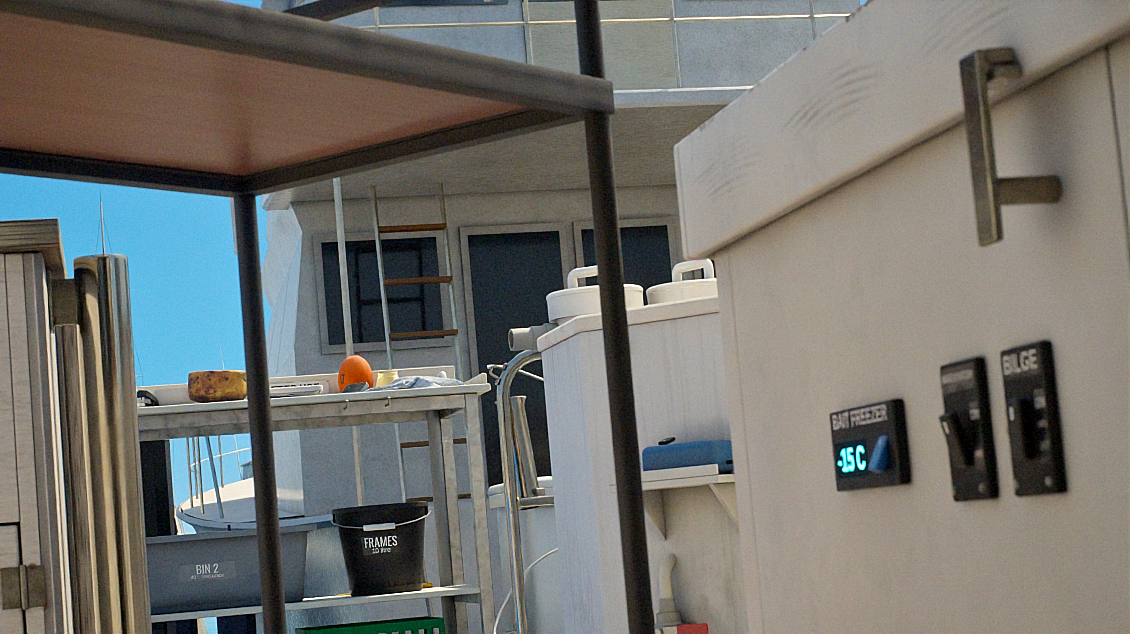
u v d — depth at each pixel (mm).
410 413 6521
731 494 3158
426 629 6255
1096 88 954
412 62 1290
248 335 1647
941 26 1078
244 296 1651
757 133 1385
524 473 4095
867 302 1256
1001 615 1093
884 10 1153
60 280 2430
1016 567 1071
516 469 4100
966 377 1102
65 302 2428
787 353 1408
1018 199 991
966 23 1047
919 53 1108
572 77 1424
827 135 1254
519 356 4093
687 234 1562
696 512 3228
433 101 1427
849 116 1216
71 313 2428
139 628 2380
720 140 1467
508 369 4084
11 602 2215
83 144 1470
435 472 6488
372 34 1263
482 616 5991
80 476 2644
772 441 1451
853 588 1310
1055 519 1023
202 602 5935
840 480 1298
